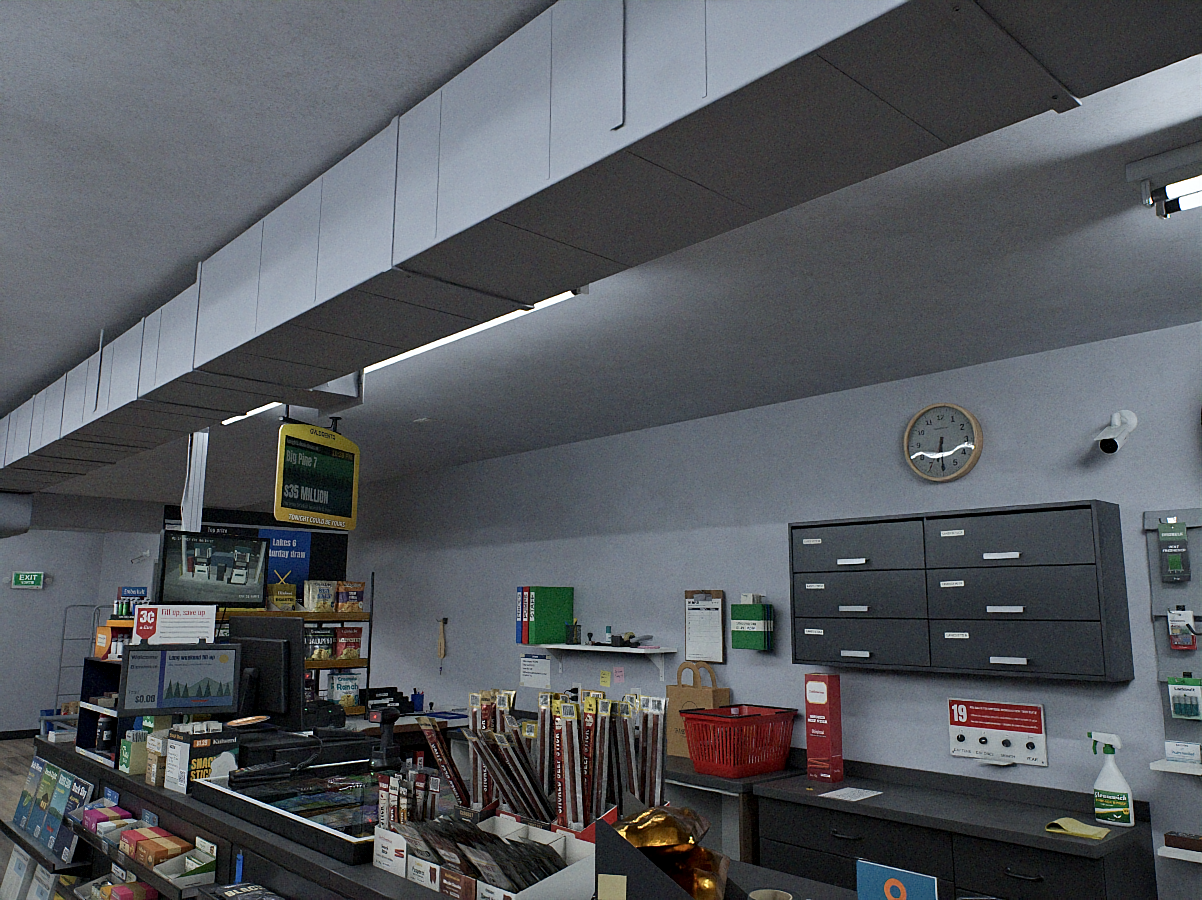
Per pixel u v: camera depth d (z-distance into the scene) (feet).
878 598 11.294
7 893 12.927
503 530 18.166
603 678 15.591
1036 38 3.253
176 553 12.381
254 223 7.345
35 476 14.428
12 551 36.304
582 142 4.251
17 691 35.851
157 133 5.957
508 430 15.808
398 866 6.820
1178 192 6.056
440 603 19.489
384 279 5.679
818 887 6.578
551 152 4.420
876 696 11.863
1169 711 9.409
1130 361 10.114
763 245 7.724
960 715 10.976
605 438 16.285
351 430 15.896
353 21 4.807
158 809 9.814
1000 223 7.256
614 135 4.087
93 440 11.261
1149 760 9.523
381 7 4.693
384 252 5.552
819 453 12.948
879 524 11.405
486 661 18.062
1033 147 6.066
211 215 7.200
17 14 4.767
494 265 5.436
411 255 5.308
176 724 10.166
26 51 5.085
